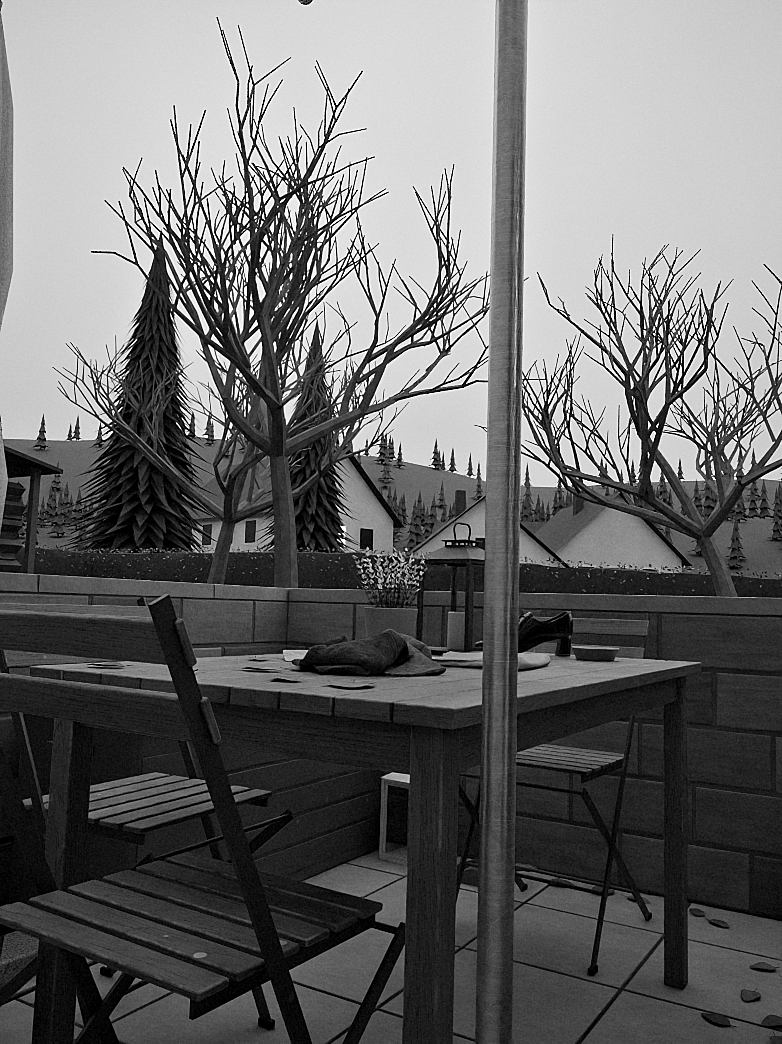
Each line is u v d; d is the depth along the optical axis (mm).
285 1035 1669
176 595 2899
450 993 982
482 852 739
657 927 2308
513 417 773
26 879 2216
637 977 1985
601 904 2057
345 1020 1737
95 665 1350
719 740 2522
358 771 2868
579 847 2703
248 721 1153
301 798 2595
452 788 1000
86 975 1161
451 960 986
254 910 871
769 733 2458
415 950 974
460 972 1983
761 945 2205
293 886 1153
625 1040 1691
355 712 1015
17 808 1085
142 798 1646
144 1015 1731
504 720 744
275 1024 1711
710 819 2512
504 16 815
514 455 770
